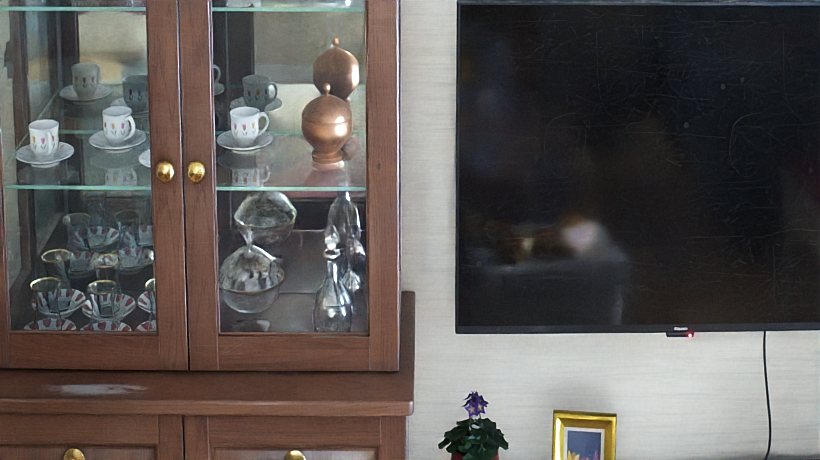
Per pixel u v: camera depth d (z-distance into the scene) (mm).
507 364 3229
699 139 3061
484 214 3074
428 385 3232
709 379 3248
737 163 3072
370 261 2798
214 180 2768
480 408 3037
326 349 2824
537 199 3072
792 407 3265
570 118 3046
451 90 3125
